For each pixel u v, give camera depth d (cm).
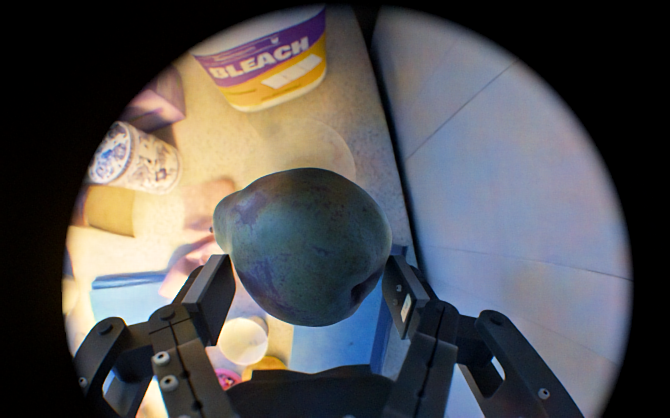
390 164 35.5
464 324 8.7
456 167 23.2
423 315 8.2
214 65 21.0
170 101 27.2
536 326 17.9
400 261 11.3
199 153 33.3
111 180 23.3
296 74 27.2
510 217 17.9
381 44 29.8
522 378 6.3
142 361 7.0
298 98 32.7
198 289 8.5
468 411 36.3
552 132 11.9
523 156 14.8
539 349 18.1
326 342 37.3
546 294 16.0
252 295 10.6
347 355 38.0
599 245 11.2
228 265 10.9
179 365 5.3
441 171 26.4
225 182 33.7
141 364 7.0
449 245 29.6
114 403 6.5
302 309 9.5
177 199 34.3
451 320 8.1
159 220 34.7
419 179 32.8
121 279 35.4
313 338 37.1
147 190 30.8
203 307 8.2
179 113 30.1
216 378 5.2
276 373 6.2
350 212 8.8
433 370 5.8
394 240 37.9
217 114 32.3
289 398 5.6
